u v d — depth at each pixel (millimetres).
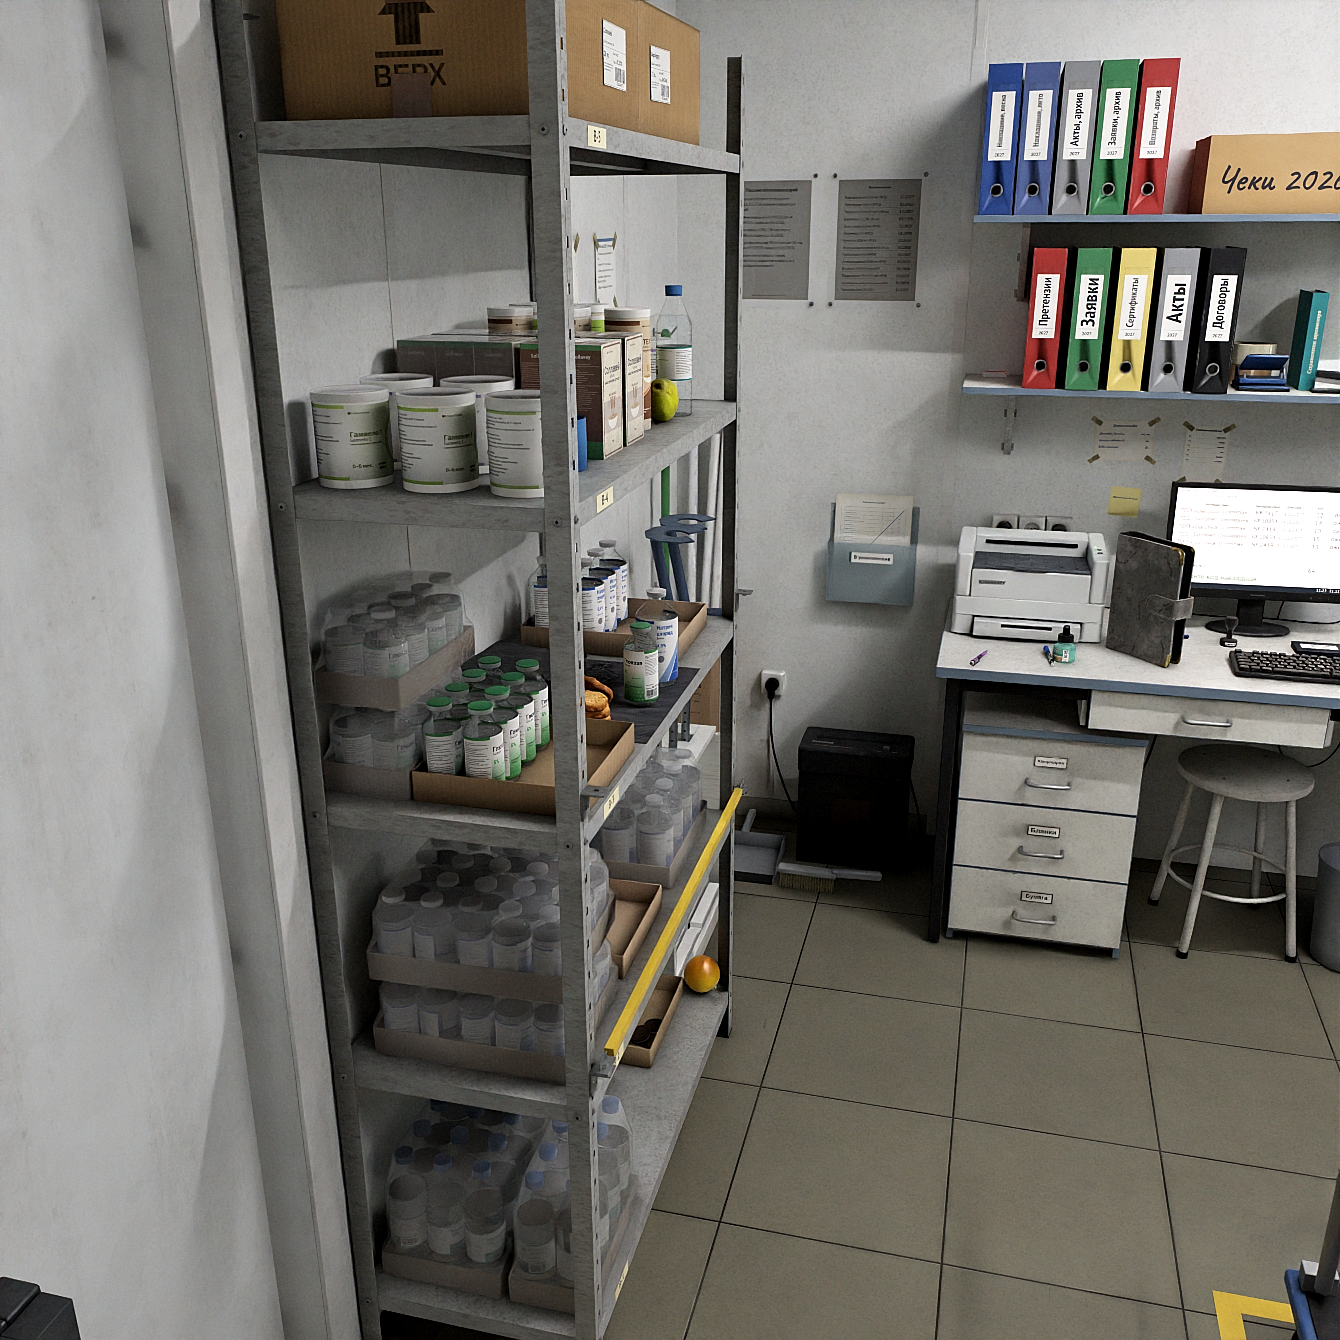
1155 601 2938
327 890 1788
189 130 1383
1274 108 2979
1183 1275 2217
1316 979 3076
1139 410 3270
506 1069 1871
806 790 3575
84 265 1348
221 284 1462
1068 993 3025
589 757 1889
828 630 3677
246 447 1536
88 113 1335
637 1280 2211
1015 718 3066
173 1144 1633
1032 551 3293
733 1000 3003
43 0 1262
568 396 1467
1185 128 3038
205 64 1401
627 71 1710
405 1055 1912
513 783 1706
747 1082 2718
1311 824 3508
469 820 1699
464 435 1597
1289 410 3182
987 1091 2686
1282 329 3127
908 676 3661
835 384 3443
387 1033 1907
